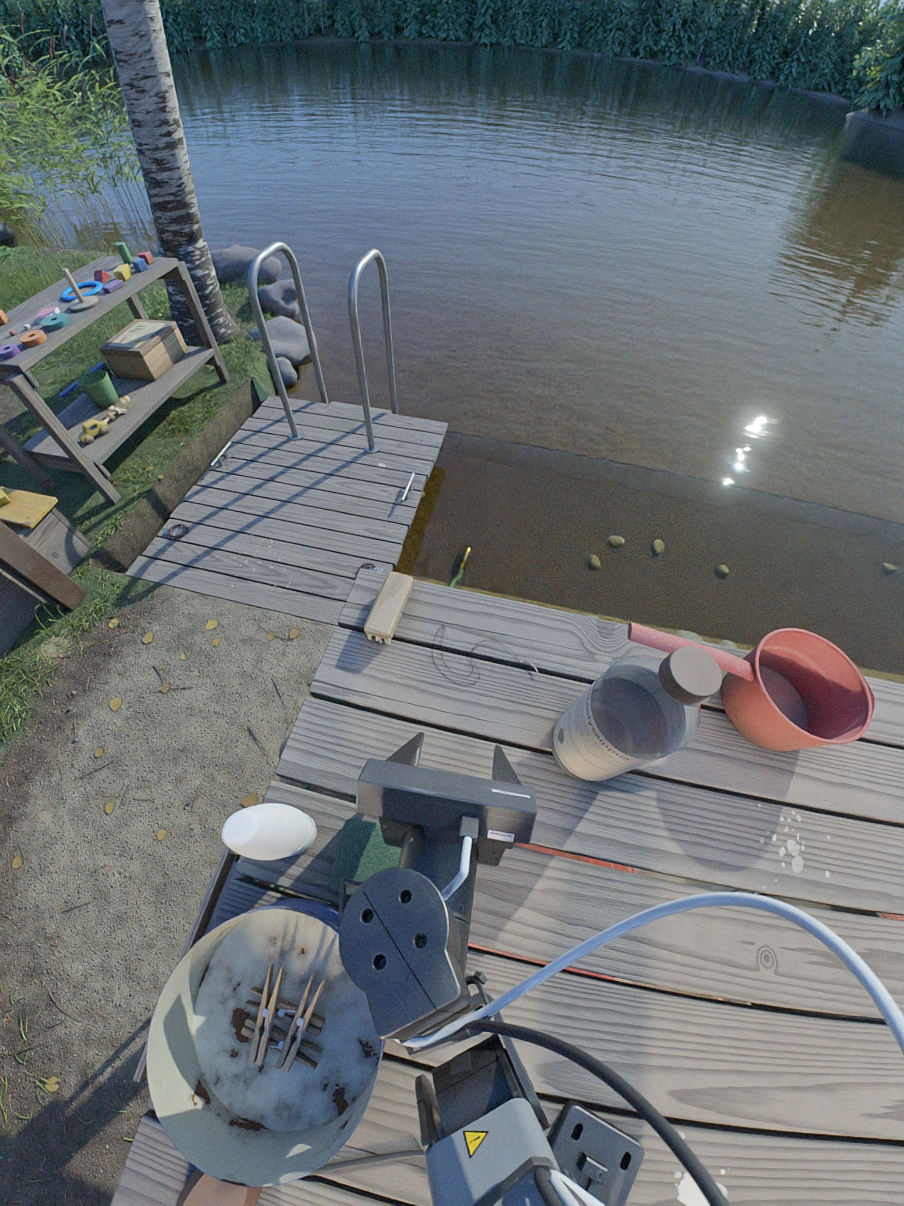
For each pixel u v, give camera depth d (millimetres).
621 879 407
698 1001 353
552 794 451
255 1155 262
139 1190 263
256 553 1631
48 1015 857
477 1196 146
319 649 1421
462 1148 168
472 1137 172
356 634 549
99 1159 719
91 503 1754
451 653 540
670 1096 313
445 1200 148
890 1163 274
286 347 2589
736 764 471
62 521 1479
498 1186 143
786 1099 307
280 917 381
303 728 481
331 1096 310
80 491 1800
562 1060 329
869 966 360
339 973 359
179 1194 265
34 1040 826
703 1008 348
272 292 2761
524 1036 179
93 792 1145
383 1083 317
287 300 2847
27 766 1172
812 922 125
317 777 453
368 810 281
